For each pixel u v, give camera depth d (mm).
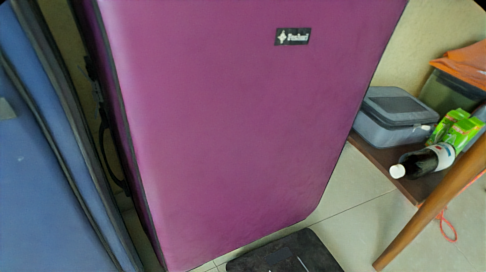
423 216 507
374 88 606
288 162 460
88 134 276
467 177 384
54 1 310
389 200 875
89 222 294
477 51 691
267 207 554
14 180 191
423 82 893
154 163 319
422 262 755
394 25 295
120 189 692
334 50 286
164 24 184
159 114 263
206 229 506
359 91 376
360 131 604
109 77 211
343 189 873
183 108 272
